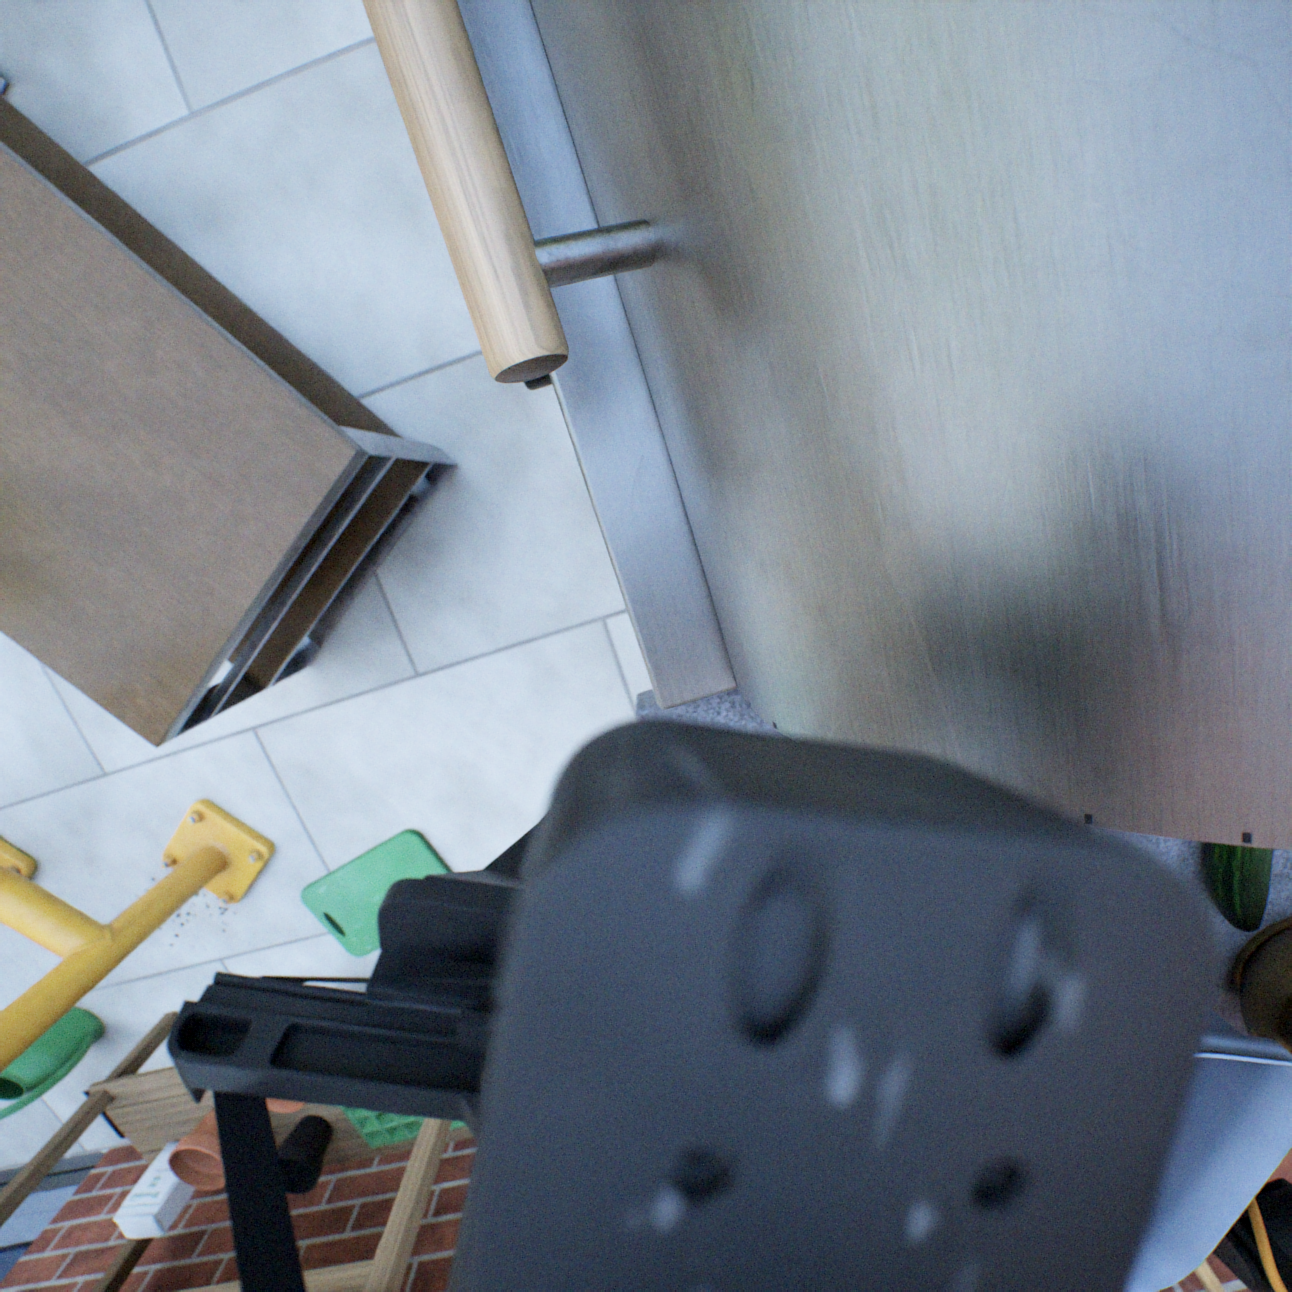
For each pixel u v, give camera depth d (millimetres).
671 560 327
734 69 141
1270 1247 380
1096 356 113
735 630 276
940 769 52
